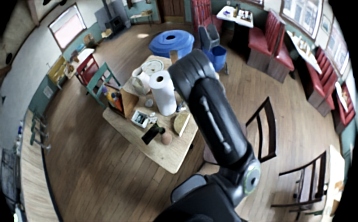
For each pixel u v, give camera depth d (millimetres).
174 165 601
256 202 888
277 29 1050
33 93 1944
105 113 872
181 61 223
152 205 1110
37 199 617
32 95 1911
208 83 211
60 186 1263
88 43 3675
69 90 2777
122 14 3962
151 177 1277
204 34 1507
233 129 203
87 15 2998
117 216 1055
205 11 2113
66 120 2086
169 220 170
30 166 895
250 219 808
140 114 795
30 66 1515
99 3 3159
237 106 1541
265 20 1697
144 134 721
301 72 1514
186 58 221
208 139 227
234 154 198
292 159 950
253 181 187
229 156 202
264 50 1480
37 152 1432
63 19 2154
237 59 2051
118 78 2339
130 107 805
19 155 692
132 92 927
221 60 1600
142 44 2951
